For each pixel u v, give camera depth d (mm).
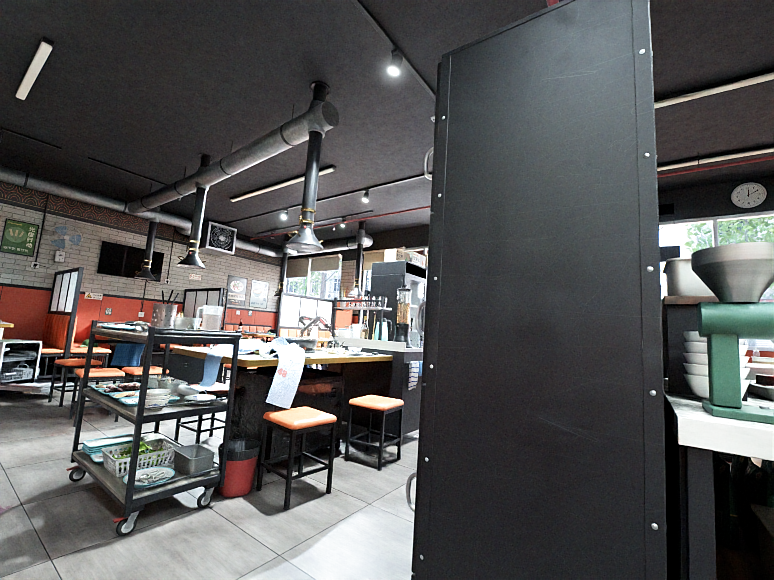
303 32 2426
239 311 8006
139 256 6346
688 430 494
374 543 1552
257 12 2288
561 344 602
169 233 6831
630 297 553
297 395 2419
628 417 533
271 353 2298
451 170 777
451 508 675
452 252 749
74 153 4483
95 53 2725
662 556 487
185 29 2454
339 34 2425
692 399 691
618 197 581
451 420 699
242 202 5955
